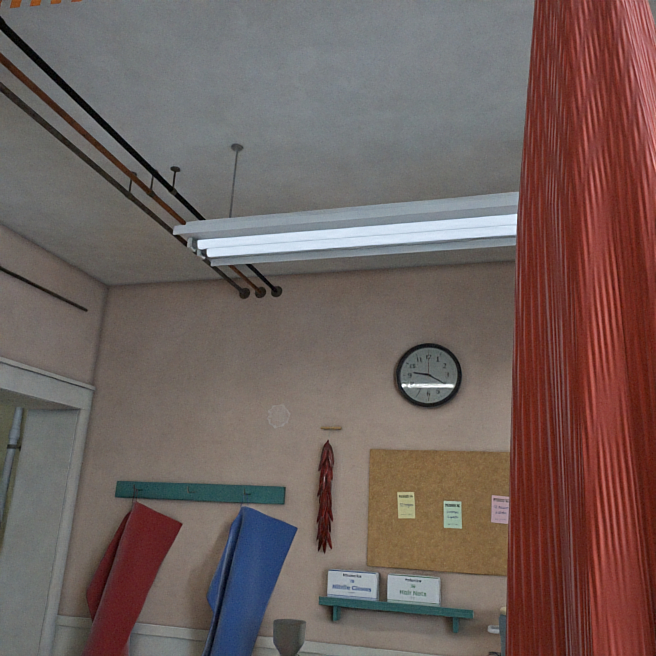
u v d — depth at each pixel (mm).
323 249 2047
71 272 3258
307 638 2706
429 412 2842
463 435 2772
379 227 1836
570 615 231
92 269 3309
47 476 3201
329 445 2869
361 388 2963
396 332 2996
